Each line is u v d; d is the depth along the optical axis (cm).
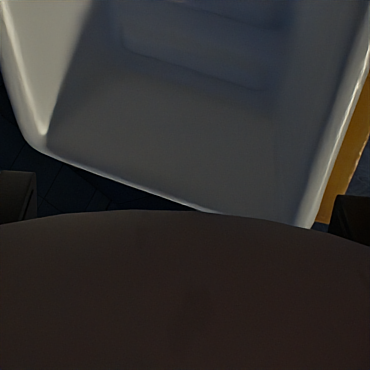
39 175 252.4
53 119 21.5
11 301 5.0
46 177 253.8
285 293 5.0
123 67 21.5
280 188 20.1
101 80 21.6
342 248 5.8
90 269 5.2
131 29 19.8
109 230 5.7
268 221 6.1
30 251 5.6
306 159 17.1
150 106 21.3
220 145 20.8
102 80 21.6
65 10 18.7
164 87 21.3
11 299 5.0
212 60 19.3
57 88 20.6
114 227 5.8
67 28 19.3
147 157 21.2
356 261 5.7
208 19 18.5
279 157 20.1
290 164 18.8
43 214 251.0
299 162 17.8
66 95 21.1
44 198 252.3
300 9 16.8
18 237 5.8
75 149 21.7
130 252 5.4
